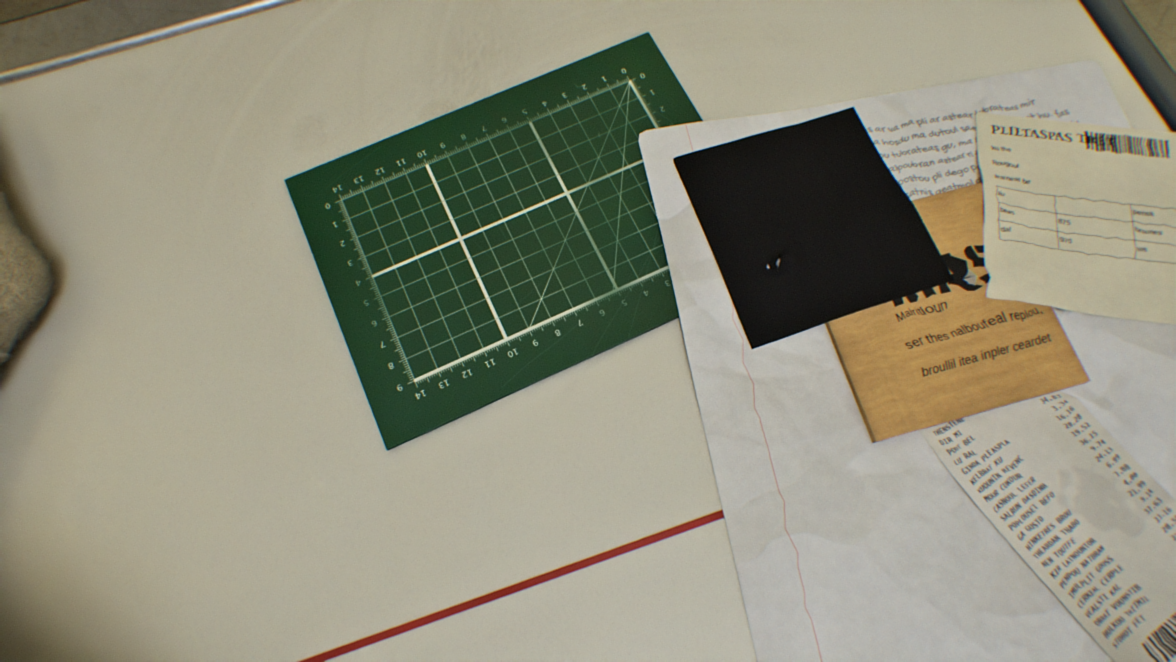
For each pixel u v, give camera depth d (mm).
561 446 275
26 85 334
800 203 300
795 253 292
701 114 320
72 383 288
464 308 290
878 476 267
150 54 338
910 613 252
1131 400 274
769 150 309
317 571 263
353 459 275
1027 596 253
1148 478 264
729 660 250
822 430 273
